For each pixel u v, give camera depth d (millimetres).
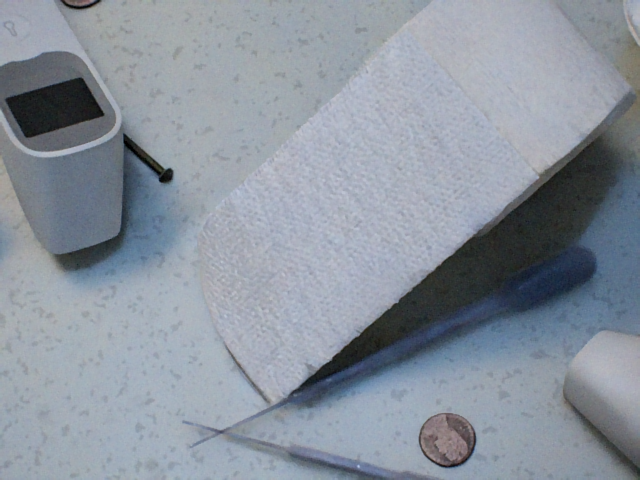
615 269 559
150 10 594
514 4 507
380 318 554
